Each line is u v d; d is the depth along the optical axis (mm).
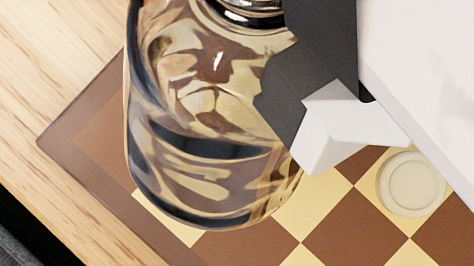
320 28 119
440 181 474
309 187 480
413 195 475
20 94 479
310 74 158
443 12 102
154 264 488
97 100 470
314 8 117
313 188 480
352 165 481
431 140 115
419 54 108
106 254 486
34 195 482
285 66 159
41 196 482
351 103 142
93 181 471
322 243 481
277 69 158
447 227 486
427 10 103
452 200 485
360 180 481
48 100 480
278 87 160
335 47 119
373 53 115
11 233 616
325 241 481
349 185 481
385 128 138
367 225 483
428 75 109
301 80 158
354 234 482
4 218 654
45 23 478
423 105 112
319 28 119
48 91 480
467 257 487
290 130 164
